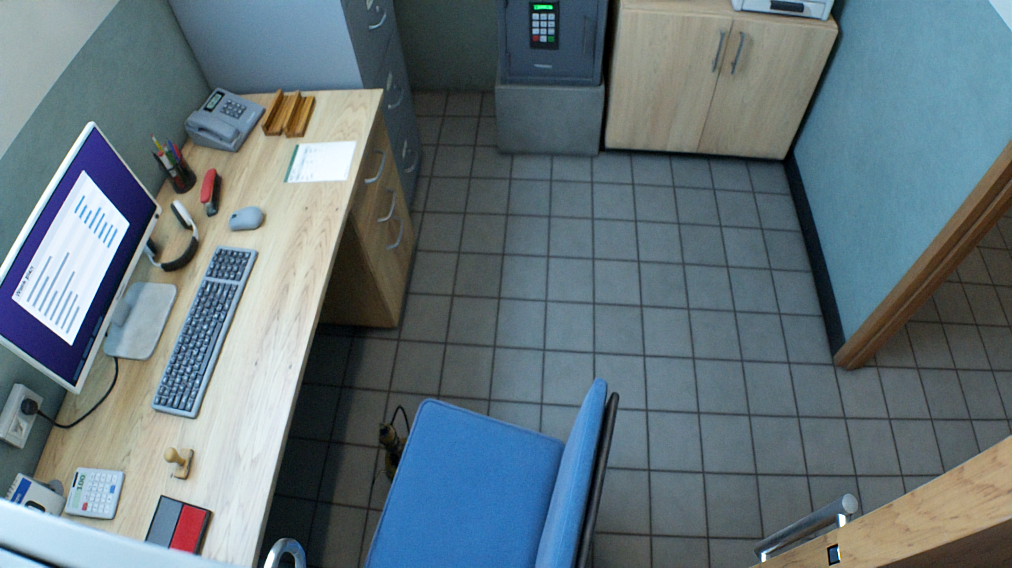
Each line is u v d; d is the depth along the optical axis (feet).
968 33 3.786
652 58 6.607
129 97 4.521
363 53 5.552
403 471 4.403
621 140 7.751
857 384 6.017
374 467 5.970
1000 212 3.778
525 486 4.258
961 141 3.971
